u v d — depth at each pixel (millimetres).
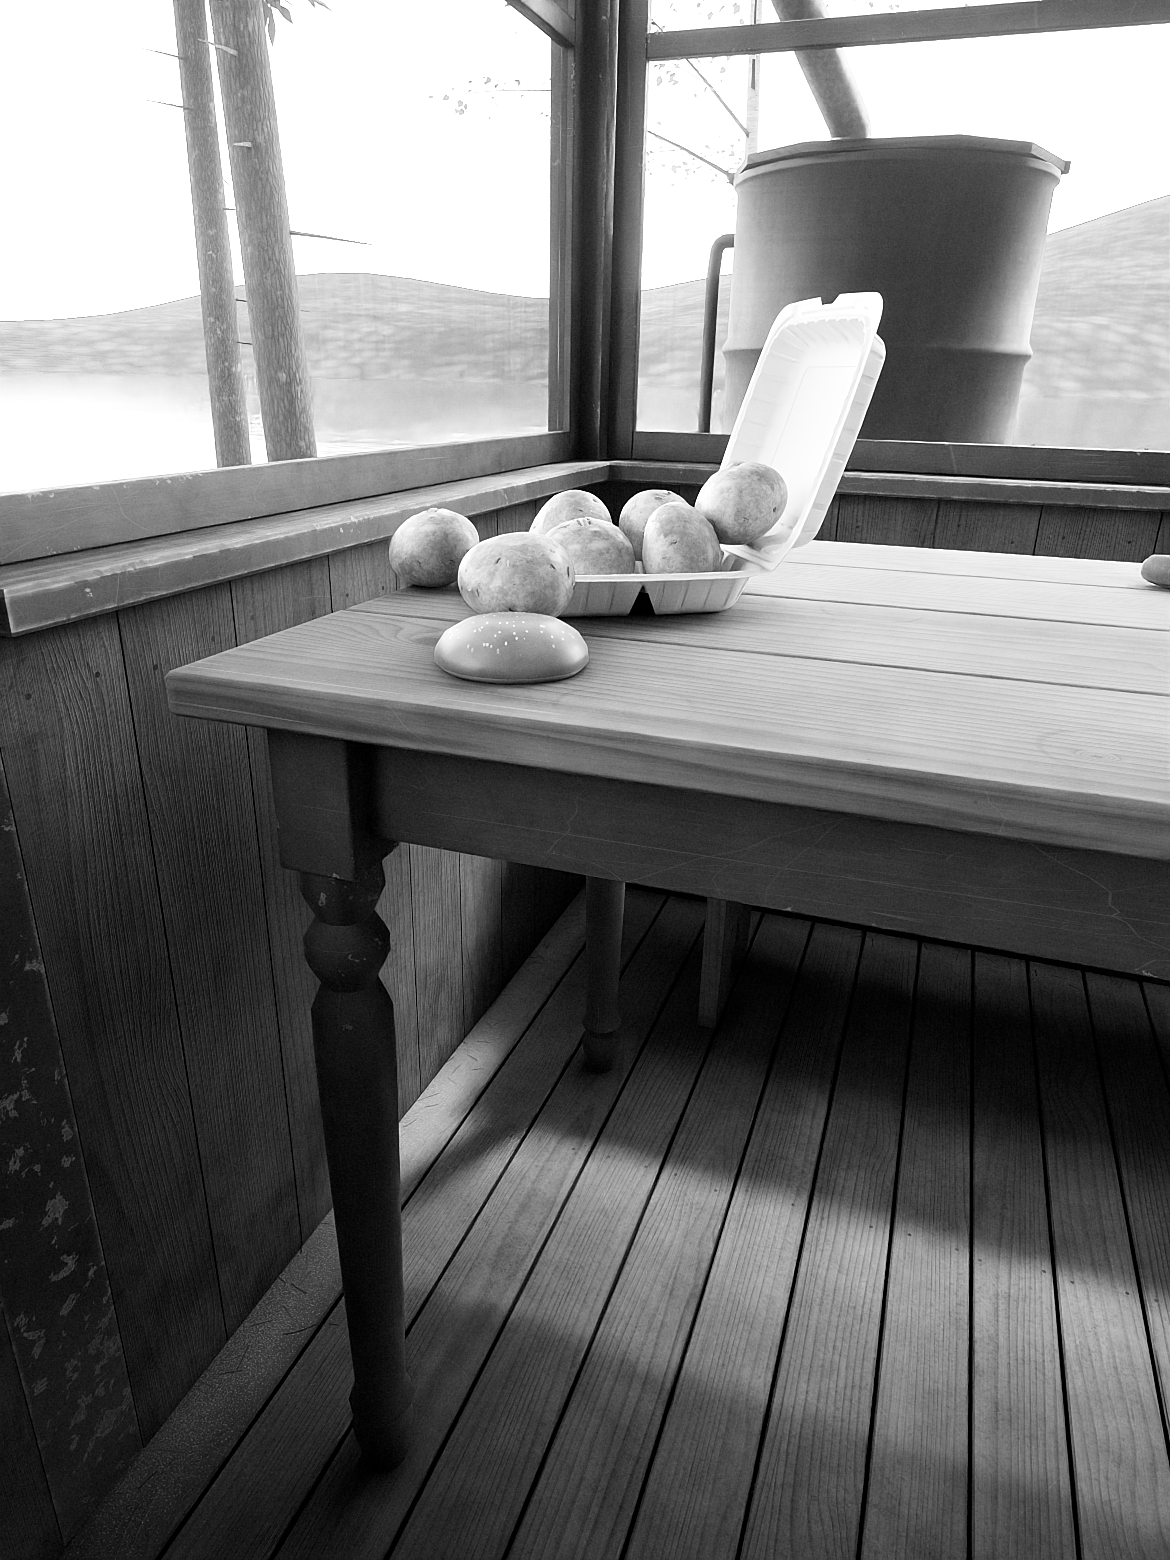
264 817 957
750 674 631
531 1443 936
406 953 1279
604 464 1634
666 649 685
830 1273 1122
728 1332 1050
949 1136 1330
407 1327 1049
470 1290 1091
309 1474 906
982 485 1482
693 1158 1282
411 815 659
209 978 914
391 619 750
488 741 550
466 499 1190
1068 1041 1528
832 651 691
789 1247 1154
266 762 948
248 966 967
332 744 635
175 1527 863
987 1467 924
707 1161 1278
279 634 701
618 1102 1378
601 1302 1080
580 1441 939
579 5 1442
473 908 1461
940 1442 945
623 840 613
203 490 866
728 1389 990
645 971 1683
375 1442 885
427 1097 1379
